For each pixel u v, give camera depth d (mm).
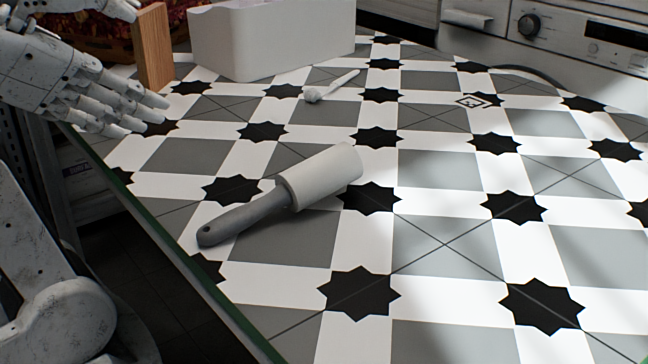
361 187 747
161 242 737
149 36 1004
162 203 716
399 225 669
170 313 1576
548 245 631
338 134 889
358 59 1217
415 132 893
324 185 678
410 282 580
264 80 1107
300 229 664
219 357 1435
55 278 888
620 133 886
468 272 592
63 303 875
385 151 837
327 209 701
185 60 1224
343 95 1034
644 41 1099
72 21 1165
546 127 907
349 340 510
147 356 1017
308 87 1071
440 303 552
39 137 1469
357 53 1254
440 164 800
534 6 1273
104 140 879
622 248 624
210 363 1418
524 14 1300
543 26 1271
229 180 766
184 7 1275
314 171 675
